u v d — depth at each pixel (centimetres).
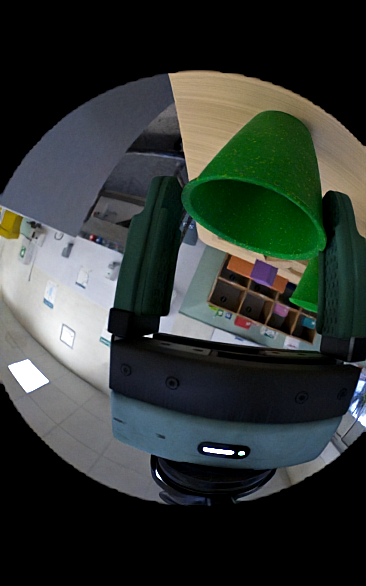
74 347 236.6
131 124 31.8
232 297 223.7
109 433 158.2
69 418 141.9
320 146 9.4
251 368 5.3
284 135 6.6
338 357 6.0
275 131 6.7
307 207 5.8
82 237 232.1
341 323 5.8
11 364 136.0
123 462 119.1
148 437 5.3
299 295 25.8
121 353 6.1
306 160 6.6
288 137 6.6
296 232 11.2
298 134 6.9
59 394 170.6
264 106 8.0
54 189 24.3
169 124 80.0
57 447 74.7
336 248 6.9
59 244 242.6
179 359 5.7
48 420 110.6
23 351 187.9
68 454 77.7
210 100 9.2
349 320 5.6
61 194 26.9
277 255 12.5
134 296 7.3
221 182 11.7
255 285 222.7
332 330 6.7
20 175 12.8
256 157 6.3
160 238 7.7
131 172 105.0
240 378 5.2
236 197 12.9
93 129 23.0
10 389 88.5
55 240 243.5
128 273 7.5
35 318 242.3
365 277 5.6
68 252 234.9
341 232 6.2
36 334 241.6
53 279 241.4
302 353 8.1
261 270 49.1
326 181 13.2
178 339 9.6
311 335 194.3
